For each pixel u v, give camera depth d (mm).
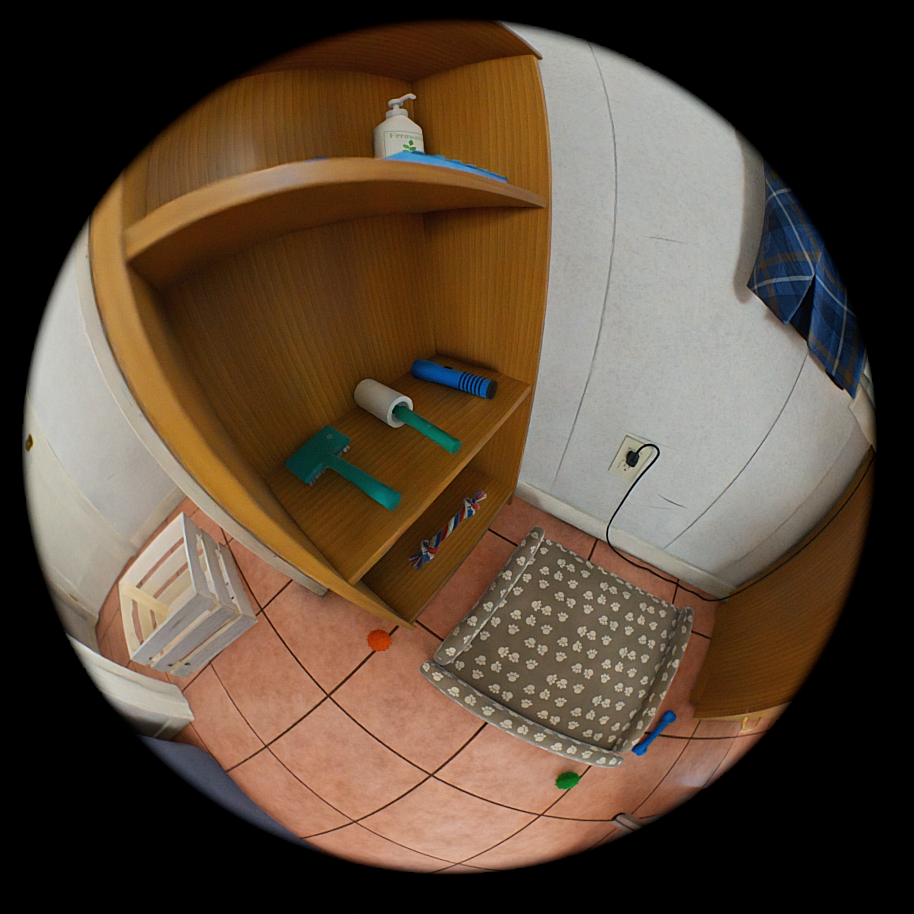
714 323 240
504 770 273
